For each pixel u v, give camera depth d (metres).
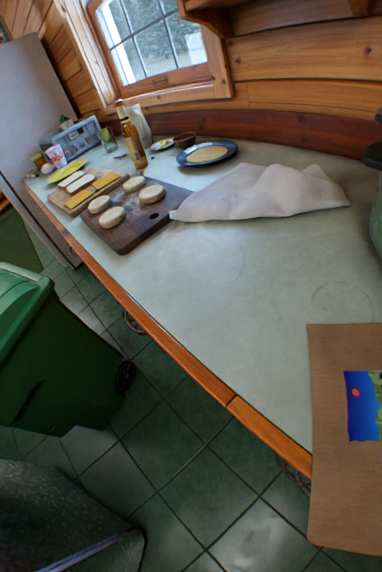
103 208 0.548
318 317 0.268
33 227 1.560
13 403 0.599
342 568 0.476
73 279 1.915
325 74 0.399
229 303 0.316
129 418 1.069
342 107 0.427
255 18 0.384
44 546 0.396
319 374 0.221
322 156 0.520
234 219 0.416
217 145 0.674
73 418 0.870
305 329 0.263
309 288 0.297
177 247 0.417
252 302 0.307
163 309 0.337
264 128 0.608
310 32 0.350
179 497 0.785
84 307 1.660
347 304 0.267
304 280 0.307
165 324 0.319
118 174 0.703
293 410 0.210
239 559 0.581
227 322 0.298
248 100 0.591
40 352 0.689
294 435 0.194
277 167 0.408
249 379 0.244
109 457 0.952
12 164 1.265
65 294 1.818
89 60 0.924
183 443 0.940
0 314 0.568
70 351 0.806
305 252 0.338
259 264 0.346
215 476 0.818
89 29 0.833
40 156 1.179
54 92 1.215
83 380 0.877
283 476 0.753
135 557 0.578
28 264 2.321
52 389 0.769
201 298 0.333
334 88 0.408
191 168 0.628
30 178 1.259
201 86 0.645
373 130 0.398
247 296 0.315
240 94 0.593
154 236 0.457
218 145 0.672
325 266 0.312
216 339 0.286
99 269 0.436
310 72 0.418
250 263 0.351
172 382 1.151
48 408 0.754
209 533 0.667
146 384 1.175
